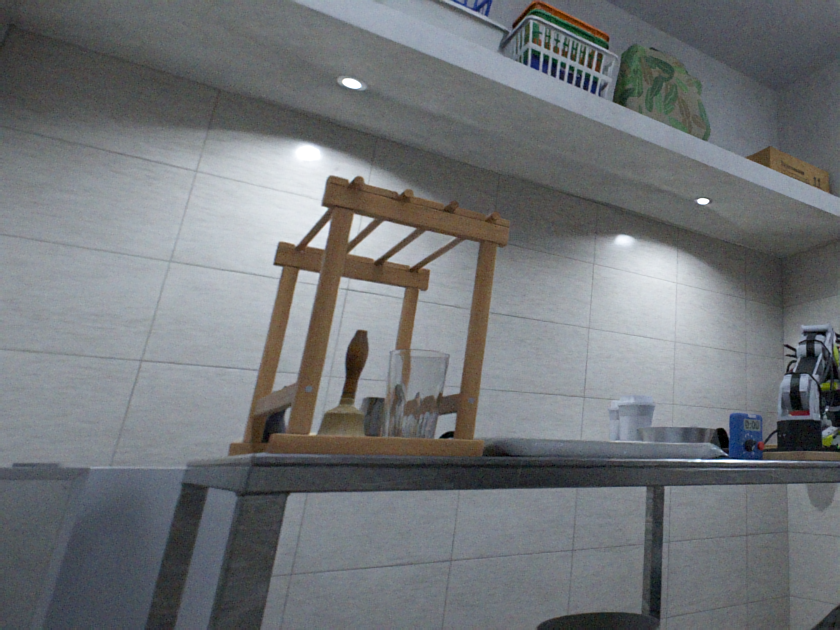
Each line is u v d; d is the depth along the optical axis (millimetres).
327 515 1965
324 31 1784
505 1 2813
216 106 2019
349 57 1897
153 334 1795
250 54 1883
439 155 2465
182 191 1912
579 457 972
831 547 3001
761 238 3374
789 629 3069
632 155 2485
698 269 3217
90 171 1786
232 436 1858
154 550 1227
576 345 2665
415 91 2066
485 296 928
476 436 2313
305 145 2162
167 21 1745
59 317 1679
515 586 2282
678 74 2612
